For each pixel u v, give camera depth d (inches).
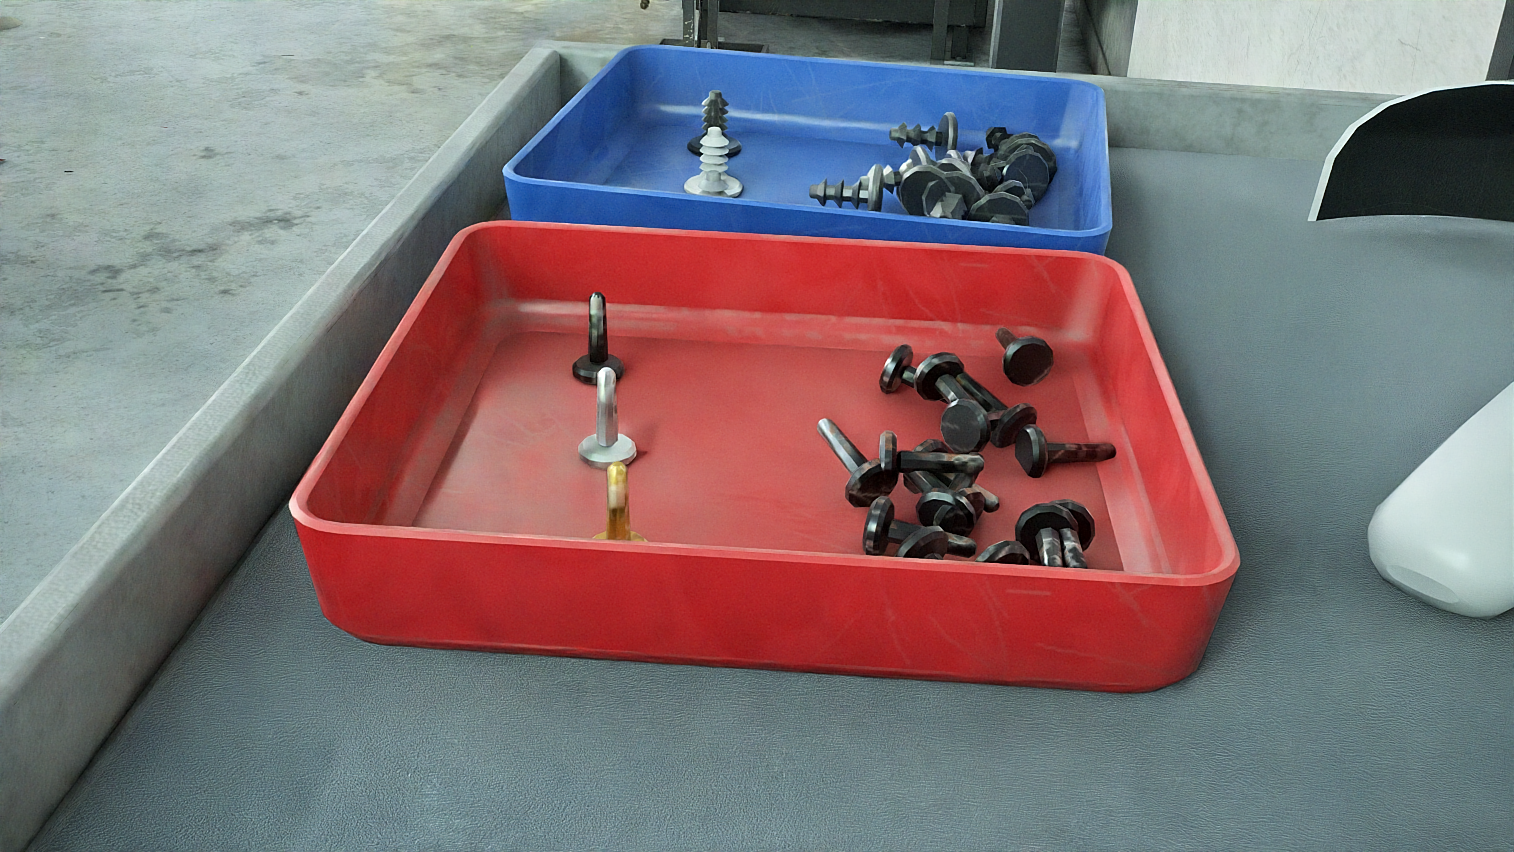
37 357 92.72
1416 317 17.28
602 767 10.29
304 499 10.93
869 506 12.97
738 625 10.83
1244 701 11.14
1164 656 10.75
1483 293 17.95
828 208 16.35
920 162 18.58
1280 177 21.34
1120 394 14.31
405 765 10.24
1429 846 9.90
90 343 94.61
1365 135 18.79
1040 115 21.23
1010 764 10.45
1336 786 10.37
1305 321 17.08
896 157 21.05
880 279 15.67
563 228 15.66
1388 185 19.45
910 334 15.80
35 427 85.26
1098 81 22.25
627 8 172.92
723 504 12.98
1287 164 21.85
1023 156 18.97
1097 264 15.42
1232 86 22.22
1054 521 12.15
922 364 14.23
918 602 10.61
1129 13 134.23
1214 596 10.52
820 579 10.55
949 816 9.99
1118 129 22.47
